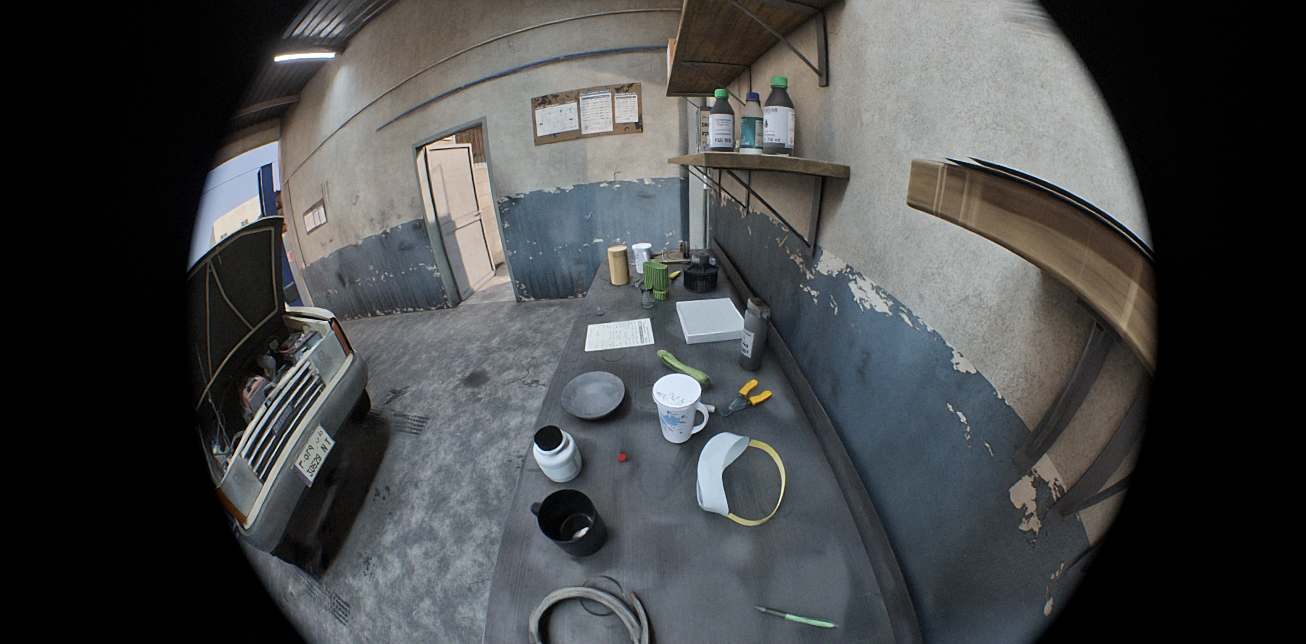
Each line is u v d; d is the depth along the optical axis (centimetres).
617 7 162.2
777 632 23.6
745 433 57.3
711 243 173.5
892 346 34.6
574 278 306.9
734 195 113.2
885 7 16.5
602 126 227.4
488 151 225.1
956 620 9.2
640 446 55.5
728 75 82.4
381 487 103.7
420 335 258.1
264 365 51.9
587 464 51.5
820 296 55.5
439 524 97.6
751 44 52.6
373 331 268.3
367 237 244.0
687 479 48.7
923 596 17.0
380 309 301.1
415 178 222.9
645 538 39.0
